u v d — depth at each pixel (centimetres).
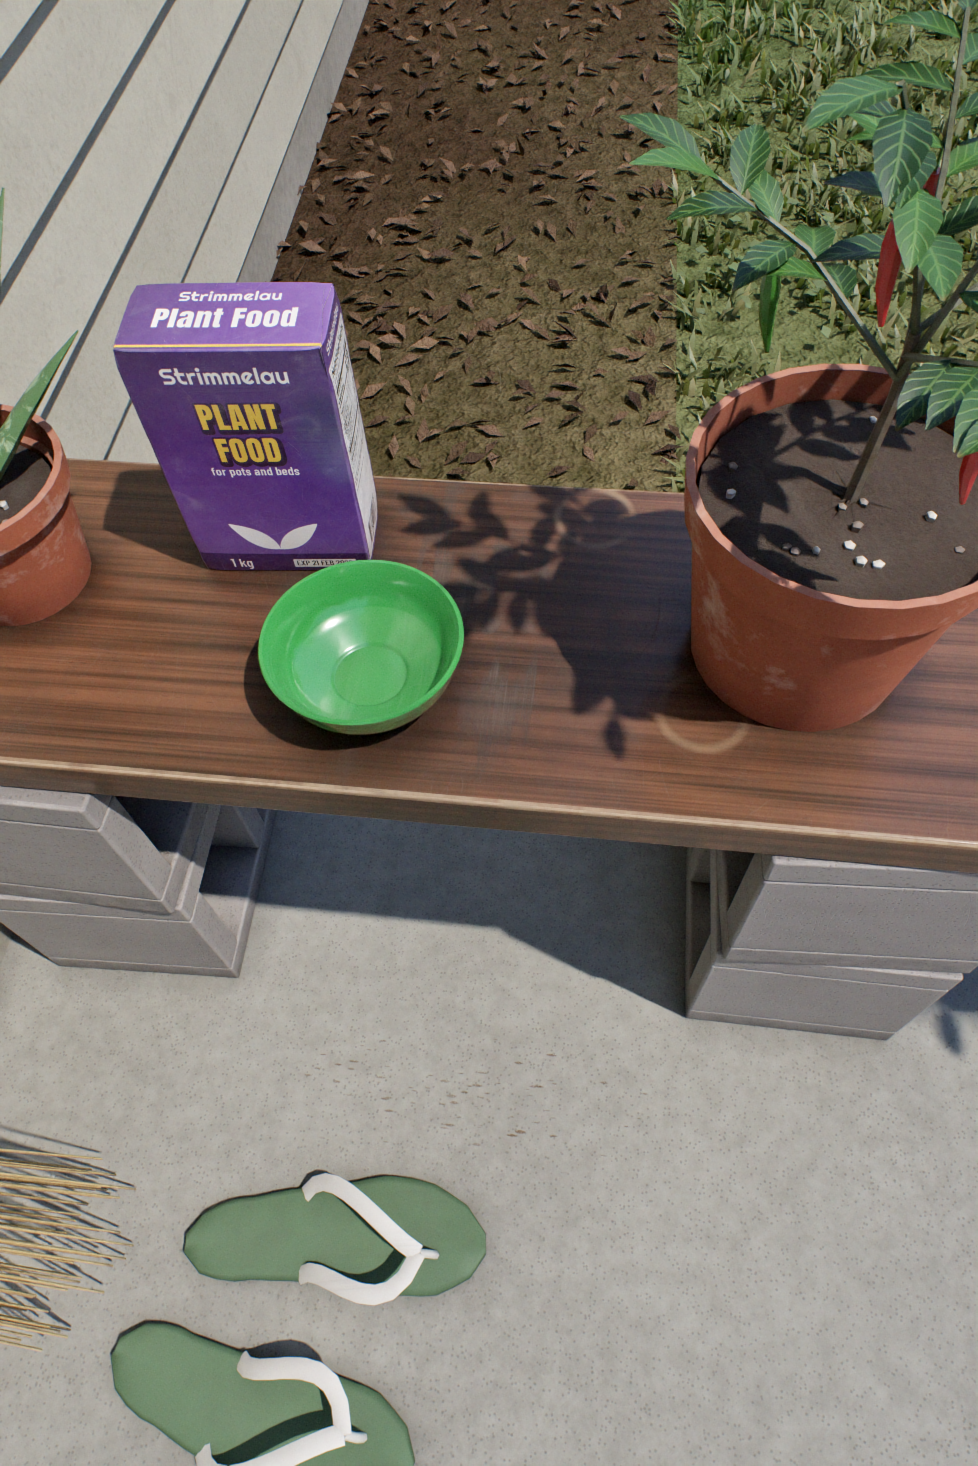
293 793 60.9
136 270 117.7
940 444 54.8
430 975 96.1
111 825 68.3
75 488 75.0
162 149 121.2
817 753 59.9
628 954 96.4
